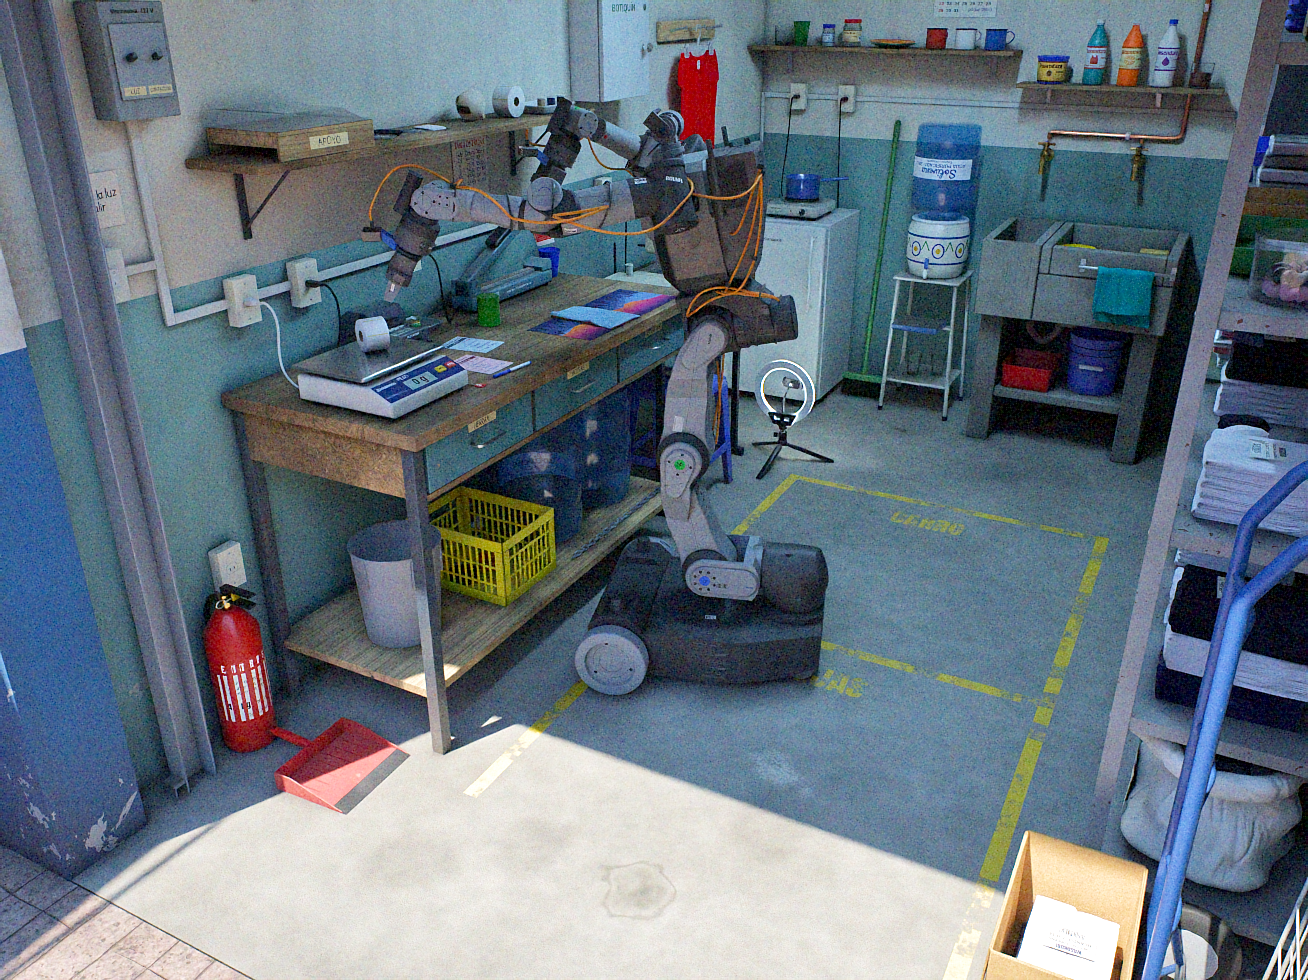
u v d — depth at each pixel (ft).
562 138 9.420
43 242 7.004
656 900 7.513
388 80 9.468
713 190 8.309
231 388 8.597
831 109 16.175
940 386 15.810
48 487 6.944
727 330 8.851
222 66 7.941
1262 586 4.648
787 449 14.923
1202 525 6.155
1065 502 13.367
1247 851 6.753
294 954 7.093
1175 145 14.232
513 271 11.690
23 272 6.926
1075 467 14.351
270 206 8.587
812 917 7.374
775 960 7.046
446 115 10.233
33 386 6.723
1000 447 14.983
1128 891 6.680
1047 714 9.442
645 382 13.104
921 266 15.351
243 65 8.102
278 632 9.399
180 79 7.655
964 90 15.203
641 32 12.243
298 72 8.573
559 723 9.333
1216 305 5.551
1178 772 6.675
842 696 9.688
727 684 9.857
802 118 16.431
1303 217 6.993
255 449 8.631
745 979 6.911
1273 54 5.048
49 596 7.102
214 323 8.327
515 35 10.923
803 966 7.003
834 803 8.410
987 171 15.457
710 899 7.521
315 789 8.540
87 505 7.661
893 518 12.961
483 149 10.807
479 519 11.409
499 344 9.651
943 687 9.812
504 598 9.893
